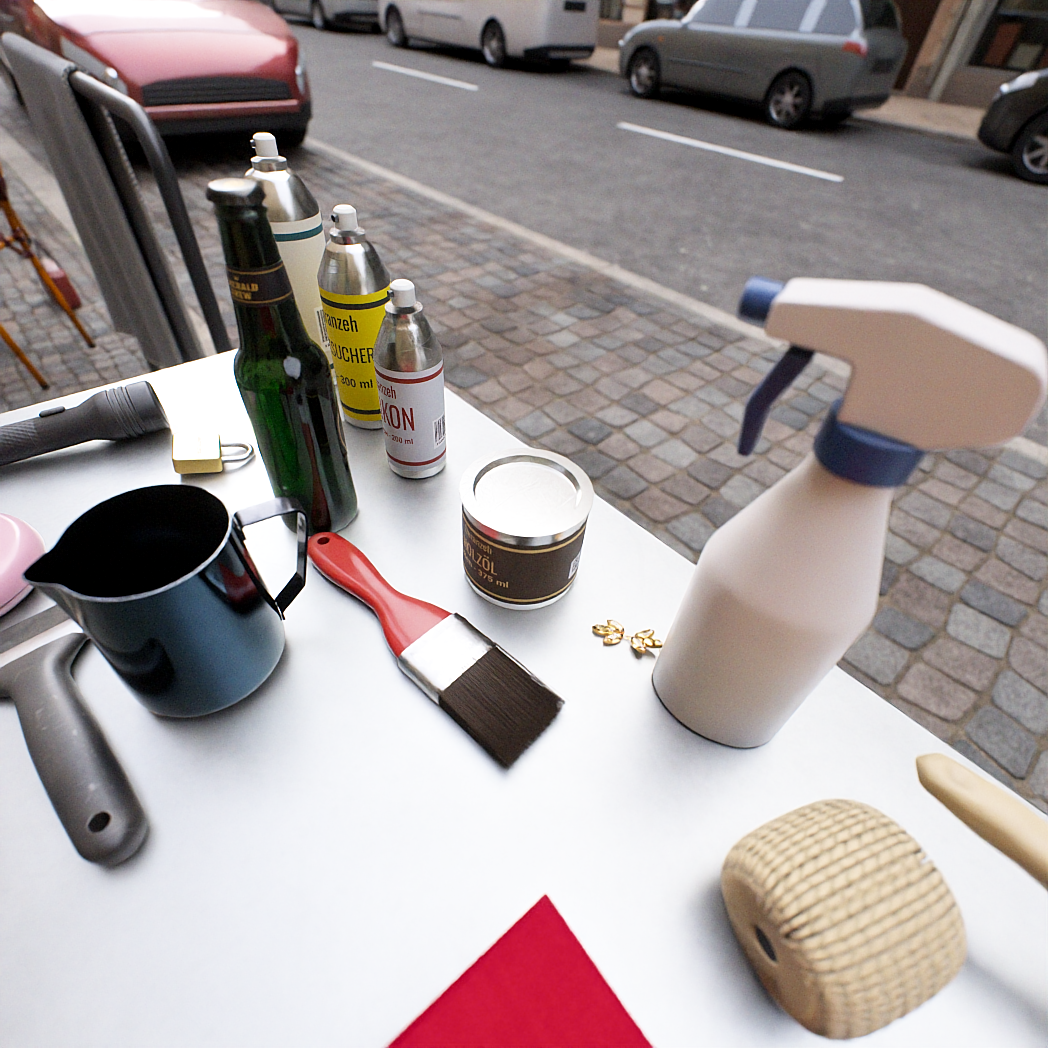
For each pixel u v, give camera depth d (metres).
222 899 0.260
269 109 4.244
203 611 0.271
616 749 0.323
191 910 0.256
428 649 0.344
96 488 0.450
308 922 0.256
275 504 0.306
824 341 0.189
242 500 0.451
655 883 0.276
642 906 0.269
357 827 0.285
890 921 0.206
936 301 0.178
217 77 3.953
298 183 0.464
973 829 0.244
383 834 0.284
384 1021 0.233
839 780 0.319
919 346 0.175
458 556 0.423
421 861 0.276
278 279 0.311
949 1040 0.240
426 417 0.440
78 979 0.237
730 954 0.257
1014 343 0.169
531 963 0.215
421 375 0.413
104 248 1.499
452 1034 0.199
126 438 0.488
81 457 0.476
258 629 0.311
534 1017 0.203
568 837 0.288
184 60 3.821
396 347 0.400
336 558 0.394
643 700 0.347
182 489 0.302
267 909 0.258
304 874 0.269
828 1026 0.204
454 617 0.364
